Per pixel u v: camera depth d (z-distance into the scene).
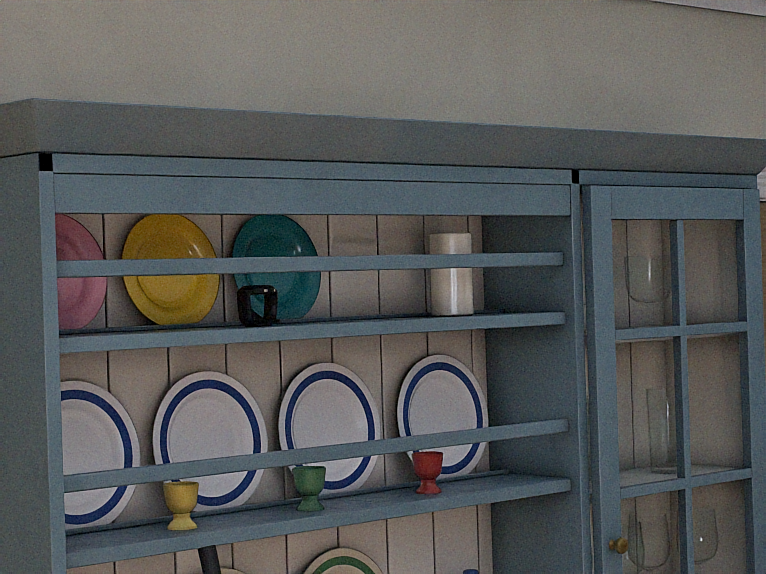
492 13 3.050
